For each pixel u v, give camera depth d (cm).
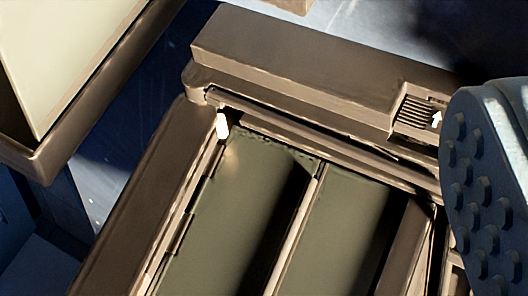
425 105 15.3
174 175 16.1
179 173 16.1
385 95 15.2
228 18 17.6
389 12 15.2
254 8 17.6
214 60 17.0
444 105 15.1
